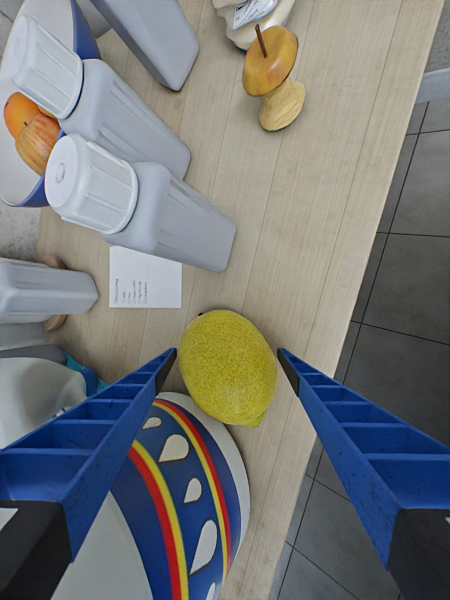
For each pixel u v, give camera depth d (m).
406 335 0.717
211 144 0.225
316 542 0.852
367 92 0.156
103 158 0.101
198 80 0.234
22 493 0.068
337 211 0.165
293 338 0.181
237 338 0.145
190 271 0.238
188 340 0.156
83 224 0.116
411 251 0.712
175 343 0.248
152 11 0.188
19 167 0.346
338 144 0.165
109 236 0.135
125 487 0.120
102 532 0.101
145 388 0.103
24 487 0.068
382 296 0.751
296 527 0.891
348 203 0.161
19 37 0.128
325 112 0.170
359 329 0.786
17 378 0.200
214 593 0.132
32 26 0.123
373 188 0.154
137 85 0.286
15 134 0.293
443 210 0.674
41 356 0.343
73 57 0.141
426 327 0.692
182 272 0.244
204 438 0.176
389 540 0.051
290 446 0.182
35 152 0.259
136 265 0.283
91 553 0.094
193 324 0.163
